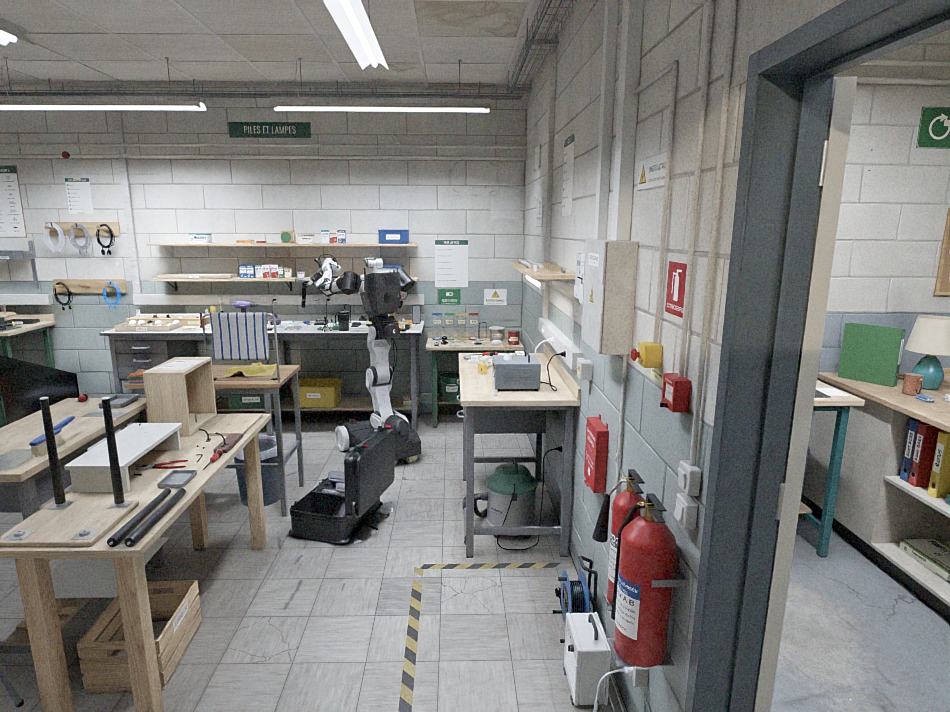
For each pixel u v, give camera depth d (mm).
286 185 5168
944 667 2402
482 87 5018
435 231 5284
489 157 5103
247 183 5154
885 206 3365
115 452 2069
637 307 2072
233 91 4913
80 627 2626
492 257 5351
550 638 2576
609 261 2055
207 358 3094
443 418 5534
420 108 4246
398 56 4108
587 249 2295
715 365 1450
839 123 1253
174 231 5227
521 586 2950
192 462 2554
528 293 5026
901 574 2985
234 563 3138
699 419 1527
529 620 2694
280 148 5098
